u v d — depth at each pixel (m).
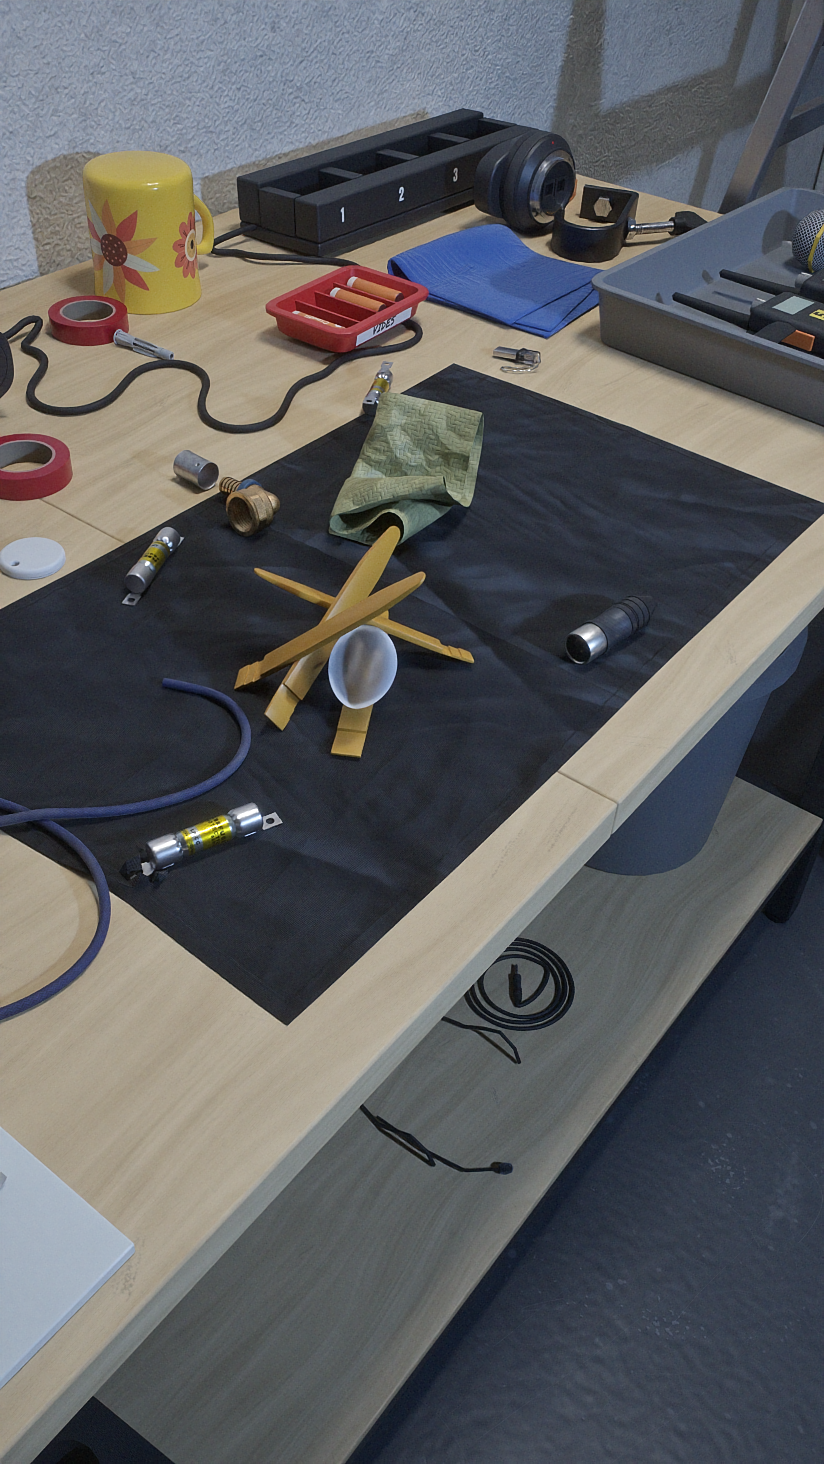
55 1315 0.405
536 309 1.032
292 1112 0.471
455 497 0.797
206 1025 0.498
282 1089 0.478
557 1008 1.241
